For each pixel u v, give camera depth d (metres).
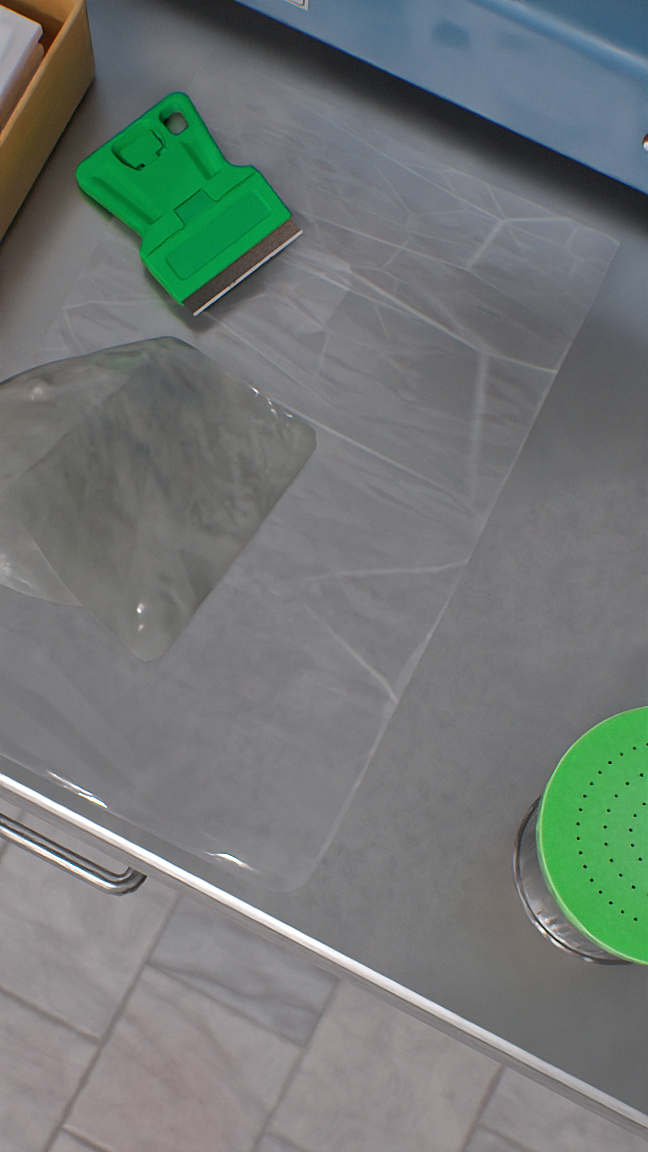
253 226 0.742
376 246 0.754
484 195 0.756
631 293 0.748
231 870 0.710
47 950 1.553
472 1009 0.698
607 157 0.726
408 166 0.760
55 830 1.571
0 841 1.571
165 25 0.775
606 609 0.725
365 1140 1.518
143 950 1.551
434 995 0.699
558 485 0.734
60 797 0.717
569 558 0.729
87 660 0.726
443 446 0.738
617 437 0.737
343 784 0.714
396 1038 1.532
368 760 0.716
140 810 0.714
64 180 0.764
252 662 0.724
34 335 0.752
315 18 0.739
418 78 0.742
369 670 0.722
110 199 0.750
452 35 0.702
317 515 0.734
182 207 0.745
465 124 0.763
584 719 0.717
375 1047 1.531
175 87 0.770
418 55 0.726
